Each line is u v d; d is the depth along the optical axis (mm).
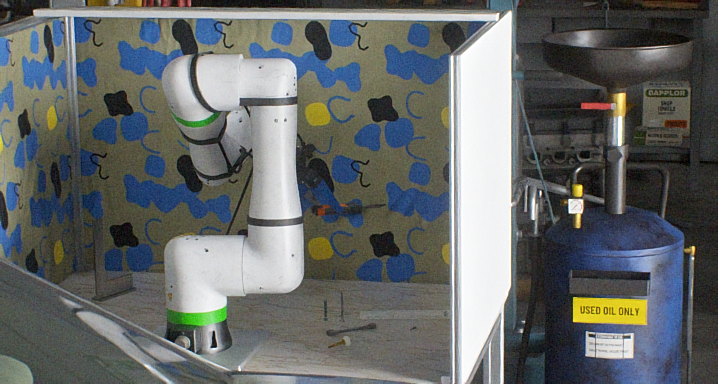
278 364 4018
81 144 4778
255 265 4014
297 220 4021
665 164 9731
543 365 5694
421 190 4617
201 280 4021
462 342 3842
